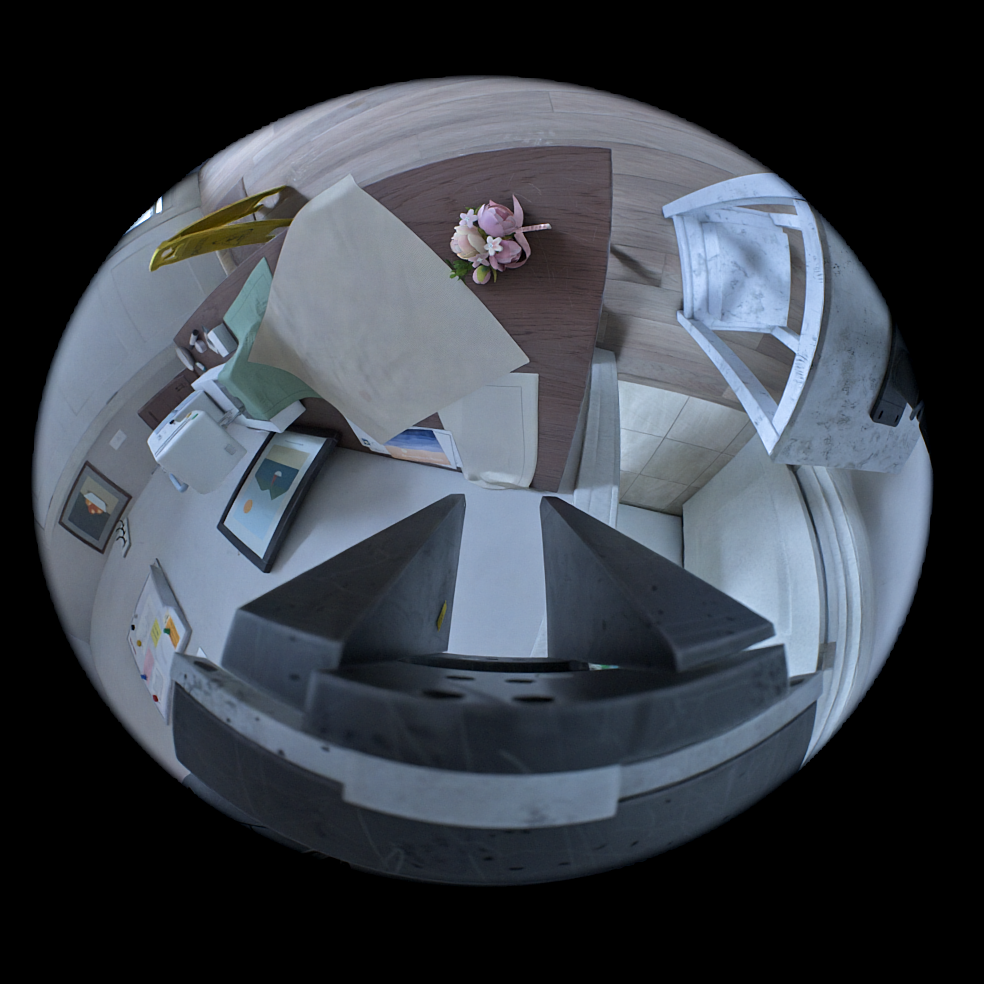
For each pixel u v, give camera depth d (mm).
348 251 166
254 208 368
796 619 331
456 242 134
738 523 783
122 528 494
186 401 370
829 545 319
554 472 393
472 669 51
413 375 307
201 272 581
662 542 1364
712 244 254
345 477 541
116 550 463
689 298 436
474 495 474
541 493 460
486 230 123
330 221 133
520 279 168
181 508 561
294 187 350
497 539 413
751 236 165
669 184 219
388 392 352
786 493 534
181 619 309
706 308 427
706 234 251
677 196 244
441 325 231
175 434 249
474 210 115
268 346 304
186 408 353
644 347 724
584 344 203
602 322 711
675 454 1072
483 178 93
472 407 326
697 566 1001
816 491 410
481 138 229
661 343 682
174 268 401
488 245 133
